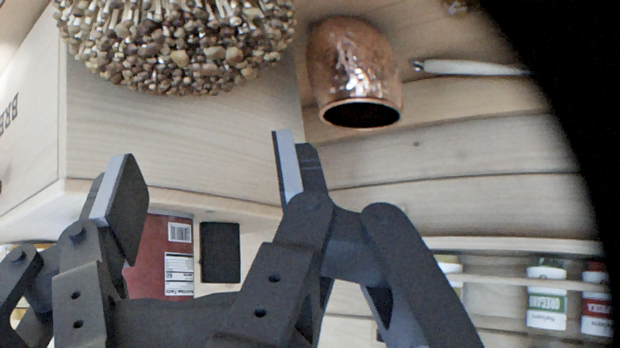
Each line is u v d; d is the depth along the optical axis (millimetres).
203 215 368
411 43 285
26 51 353
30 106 344
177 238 353
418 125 375
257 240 657
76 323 101
